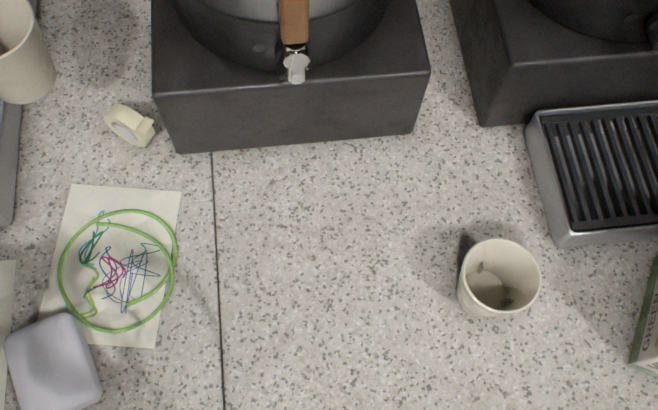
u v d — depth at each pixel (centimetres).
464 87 75.9
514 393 61.9
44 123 72.9
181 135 67.1
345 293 65.6
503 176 71.3
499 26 64.0
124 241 67.3
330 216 69.0
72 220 68.2
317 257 67.1
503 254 62.4
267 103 63.0
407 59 61.8
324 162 71.6
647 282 66.6
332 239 67.9
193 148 70.1
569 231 64.0
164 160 71.3
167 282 65.7
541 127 68.8
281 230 68.2
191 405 60.9
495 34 65.2
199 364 62.5
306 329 64.0
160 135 72.6
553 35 63.3
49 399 57.6
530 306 65.4
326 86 61.3
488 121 71.9
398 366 62.7
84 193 69.5
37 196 69.3
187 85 60.2
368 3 56.8
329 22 55.4
